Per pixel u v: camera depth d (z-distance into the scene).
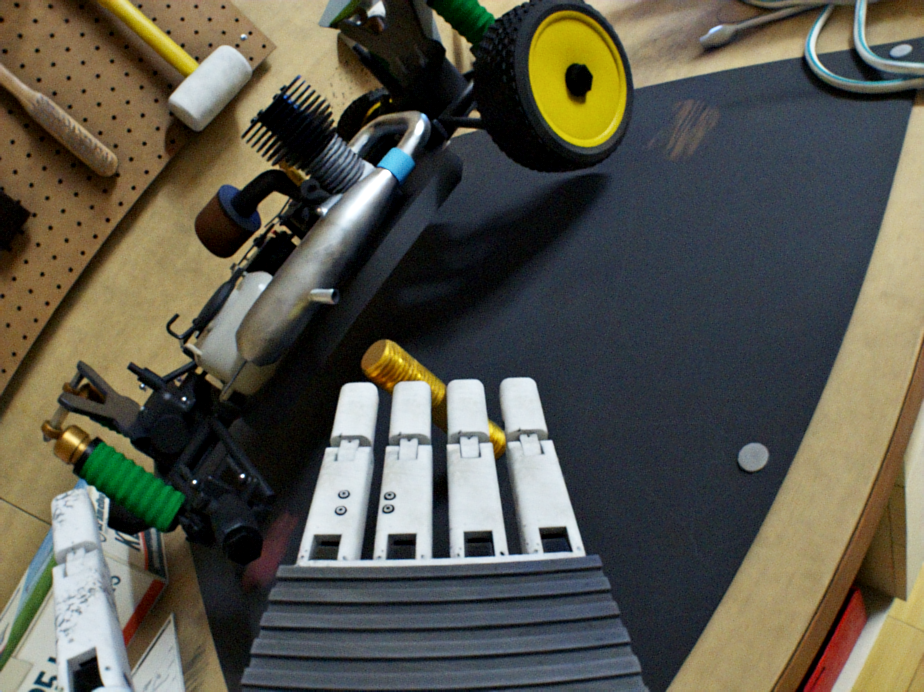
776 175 0.252
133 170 0.565
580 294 0.305
